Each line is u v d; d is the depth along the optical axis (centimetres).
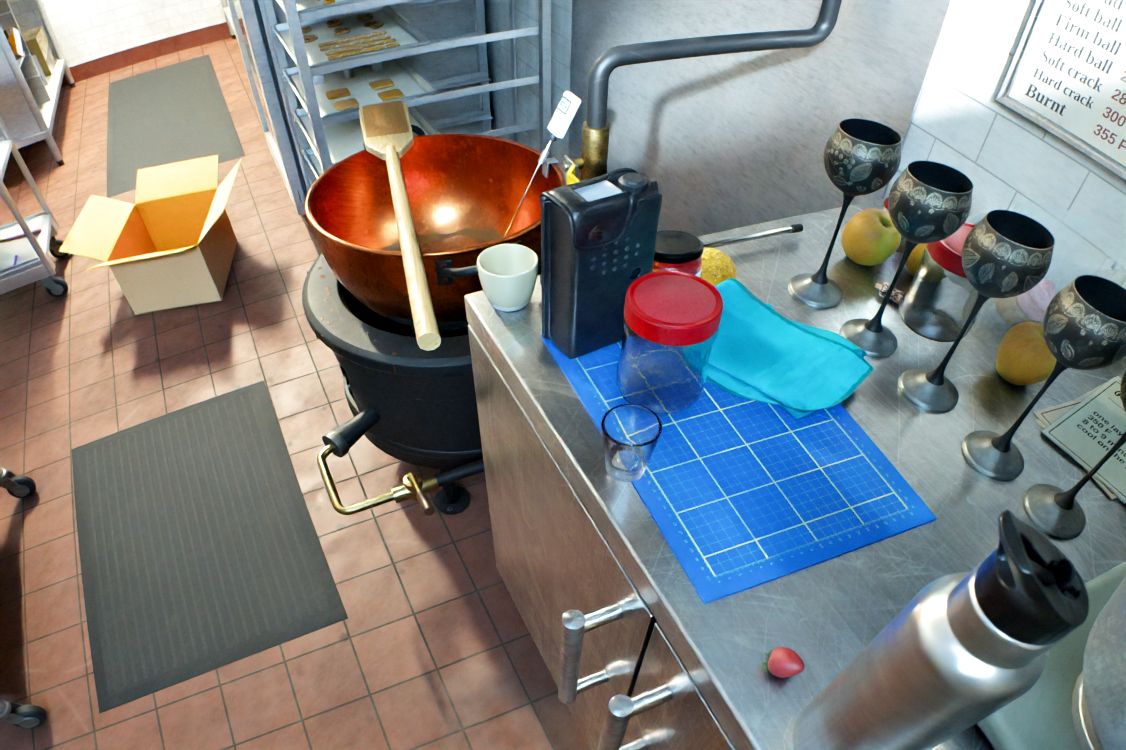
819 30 85.4
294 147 206.8
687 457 63.2
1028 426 65.7
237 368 202.1
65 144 307.5
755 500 60.5
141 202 219.9
